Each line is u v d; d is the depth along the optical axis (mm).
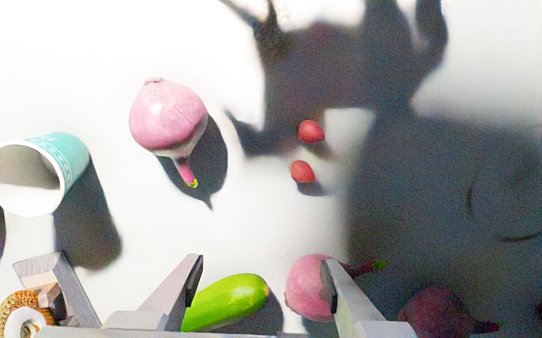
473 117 443
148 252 517
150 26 432
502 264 495
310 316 453
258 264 514
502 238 485
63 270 520
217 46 434
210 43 434
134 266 524
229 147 468
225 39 431
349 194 478
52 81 456
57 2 429
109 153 478
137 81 450
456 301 464
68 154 430
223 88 447
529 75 426
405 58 428
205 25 428
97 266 527
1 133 478
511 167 457
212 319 483
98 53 443
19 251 527
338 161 466
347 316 137
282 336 103
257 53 434
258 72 440
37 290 513
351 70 434
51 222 511
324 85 441
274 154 468
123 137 471
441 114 444
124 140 472
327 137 458
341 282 159
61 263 518
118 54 442
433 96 438
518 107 437
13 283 543
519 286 503
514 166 457
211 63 440
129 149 476
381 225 488
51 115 468
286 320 538
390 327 120
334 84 440
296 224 494
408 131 451
